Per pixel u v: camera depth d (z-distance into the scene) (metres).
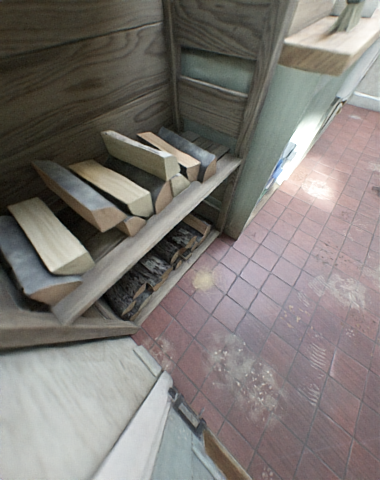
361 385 0.764
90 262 0.390
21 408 0.241
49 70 0.363
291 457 0.657
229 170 0.590
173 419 0.541
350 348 0.836
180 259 1.005
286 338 0.861
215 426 0.703
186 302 0.958
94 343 0.542
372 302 0.945
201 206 1.062
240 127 0.548
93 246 0.440
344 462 0.649
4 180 0.406
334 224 1.221
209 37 0.451
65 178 0.376
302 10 0.401
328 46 0.374
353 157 1.620
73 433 0.268
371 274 1.027
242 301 0.955
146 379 0.616
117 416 0.366
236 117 0.549
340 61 0.367
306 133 1.017
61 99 0.404
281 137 0.543
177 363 0.814
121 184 0.428
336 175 1.490
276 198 1.357
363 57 0.724
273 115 0.516
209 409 0.729
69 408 0.297
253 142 0.613
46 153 0.440
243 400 0.743
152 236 0.454
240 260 1.084
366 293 0.970
